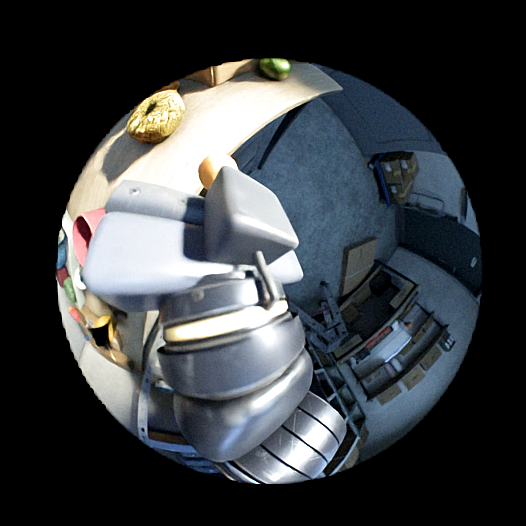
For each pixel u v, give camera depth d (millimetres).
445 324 560
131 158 66
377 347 1320
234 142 113
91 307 131
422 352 719
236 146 123
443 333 477
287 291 1481
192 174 65
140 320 215
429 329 787
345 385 1250
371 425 540
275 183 820
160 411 281
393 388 682
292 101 81
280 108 89
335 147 711
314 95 70
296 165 770
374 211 1181
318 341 1274
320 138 653
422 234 1053
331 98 329
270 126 554
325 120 543
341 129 598
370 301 1836
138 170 84
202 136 95
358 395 1076
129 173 78
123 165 64
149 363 313
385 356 1167
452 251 548
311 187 894
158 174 103
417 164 407
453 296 559
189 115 66
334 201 1008
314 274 1452
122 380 238
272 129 571
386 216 1277
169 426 225
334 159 778
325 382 1589
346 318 1701
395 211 1268
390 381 869
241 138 112
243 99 70
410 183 661
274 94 69
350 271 1479
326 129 601
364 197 1048
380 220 1285
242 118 92
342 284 1647
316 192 927
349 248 1320
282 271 65
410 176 519
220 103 67
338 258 1424
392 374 852
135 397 227
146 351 539
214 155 70
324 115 509
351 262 1389
